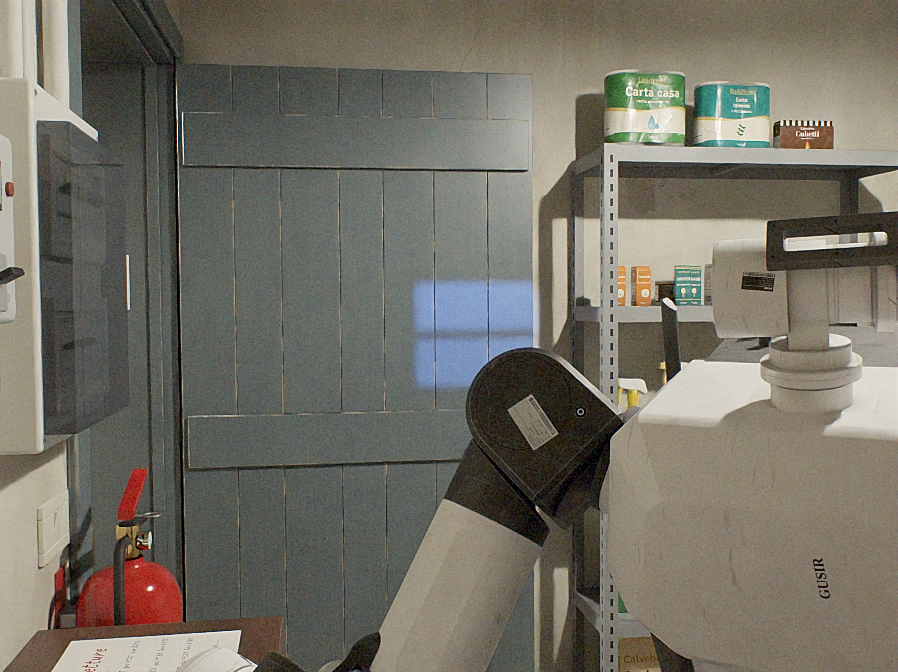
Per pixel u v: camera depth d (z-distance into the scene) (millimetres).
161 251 2318
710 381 654
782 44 2653
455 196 2398
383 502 2400
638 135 2381
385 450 2379
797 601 535
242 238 2319
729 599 559
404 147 2357
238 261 2320
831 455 528
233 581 2348
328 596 2387
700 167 2617
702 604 570
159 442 2323
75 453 1288
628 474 595
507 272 2427
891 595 504
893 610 506
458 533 672
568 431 659
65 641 1104
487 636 661
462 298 2412
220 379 2324
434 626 653
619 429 627
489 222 2415
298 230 2340
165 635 1118
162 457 2326
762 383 634
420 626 655
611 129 2398
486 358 2428
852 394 570
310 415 2346
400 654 651
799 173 2668
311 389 2360
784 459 540
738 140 2424
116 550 1190
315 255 2349
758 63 2644
